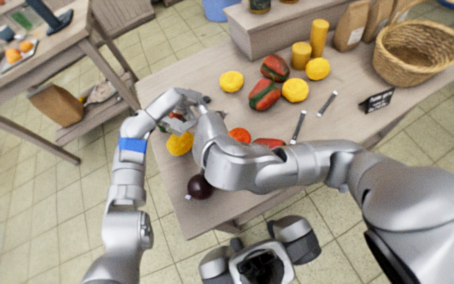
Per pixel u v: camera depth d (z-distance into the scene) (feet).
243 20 1.904
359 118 1.701
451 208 0.293
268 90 1.735
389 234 0.349
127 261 0.681
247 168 0.764
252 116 1.892
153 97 2.227
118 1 6.735
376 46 1.752
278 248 1.332
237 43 2.332
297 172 0.838
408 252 0.295
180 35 7.044
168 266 3.578
